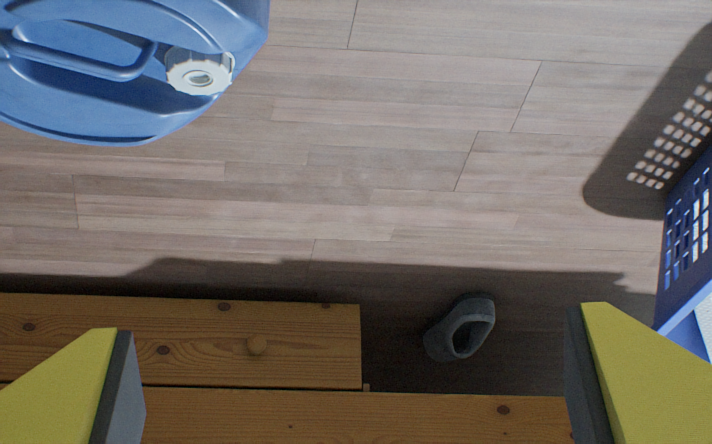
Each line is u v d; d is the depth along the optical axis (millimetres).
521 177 2162
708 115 2006
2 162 2083
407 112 1977
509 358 2881
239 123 1994
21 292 2518
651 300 2619
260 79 1890
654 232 2352
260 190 2182
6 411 162
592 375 167
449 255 2416
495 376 2978
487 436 2440
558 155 2102
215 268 2443
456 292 2564
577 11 1764
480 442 2433
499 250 2403
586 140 2062
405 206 2243
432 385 3020
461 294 2573
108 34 1179
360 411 2428
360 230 2319
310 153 2078
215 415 2389
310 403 2422
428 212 2264
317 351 2470
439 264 2449
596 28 1799
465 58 1855
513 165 2127
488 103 1960
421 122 2003
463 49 1835
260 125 2001
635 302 2626
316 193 2195
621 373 162
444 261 2438
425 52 1840
